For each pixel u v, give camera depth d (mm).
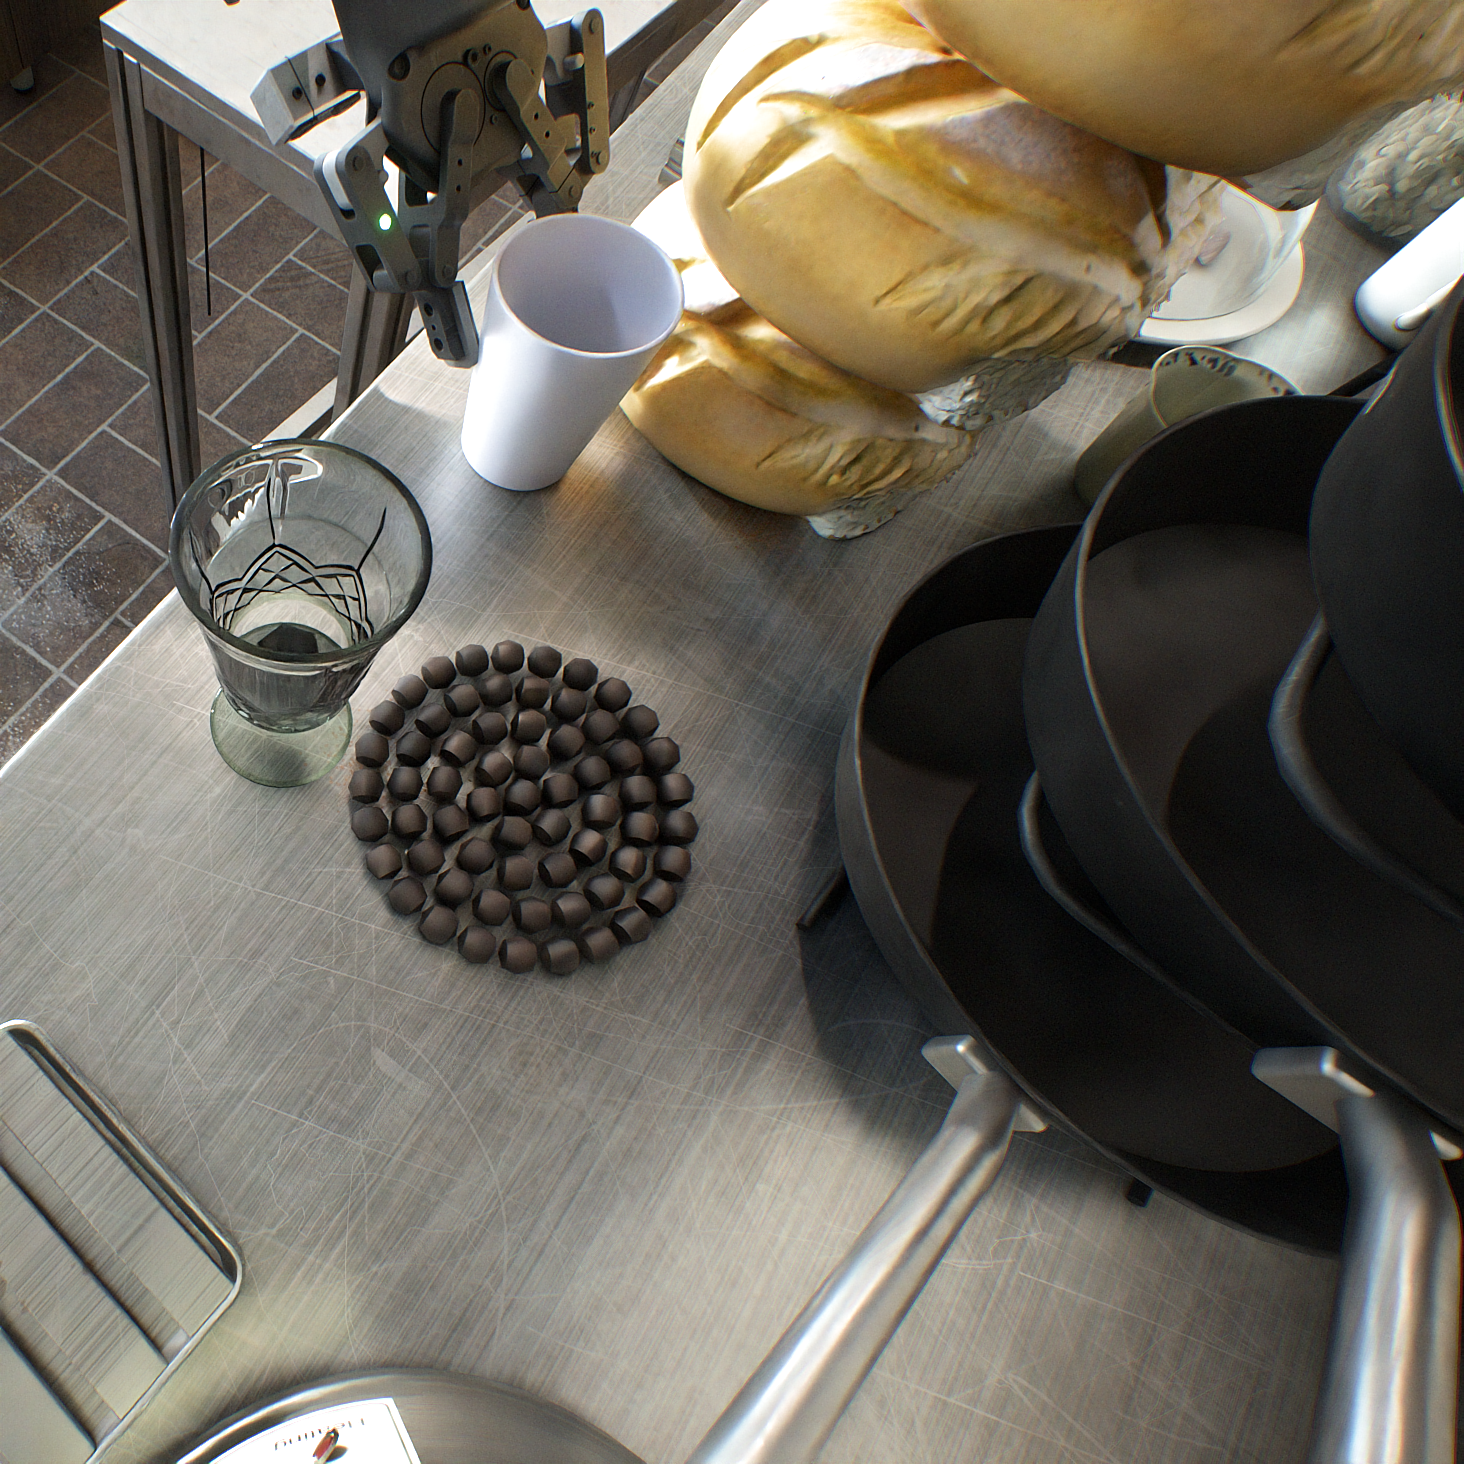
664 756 389
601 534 446
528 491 454
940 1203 264
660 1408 314
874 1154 347
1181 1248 339
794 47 338
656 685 417
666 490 457
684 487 459
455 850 384
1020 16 264
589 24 363
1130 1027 343
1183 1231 341
